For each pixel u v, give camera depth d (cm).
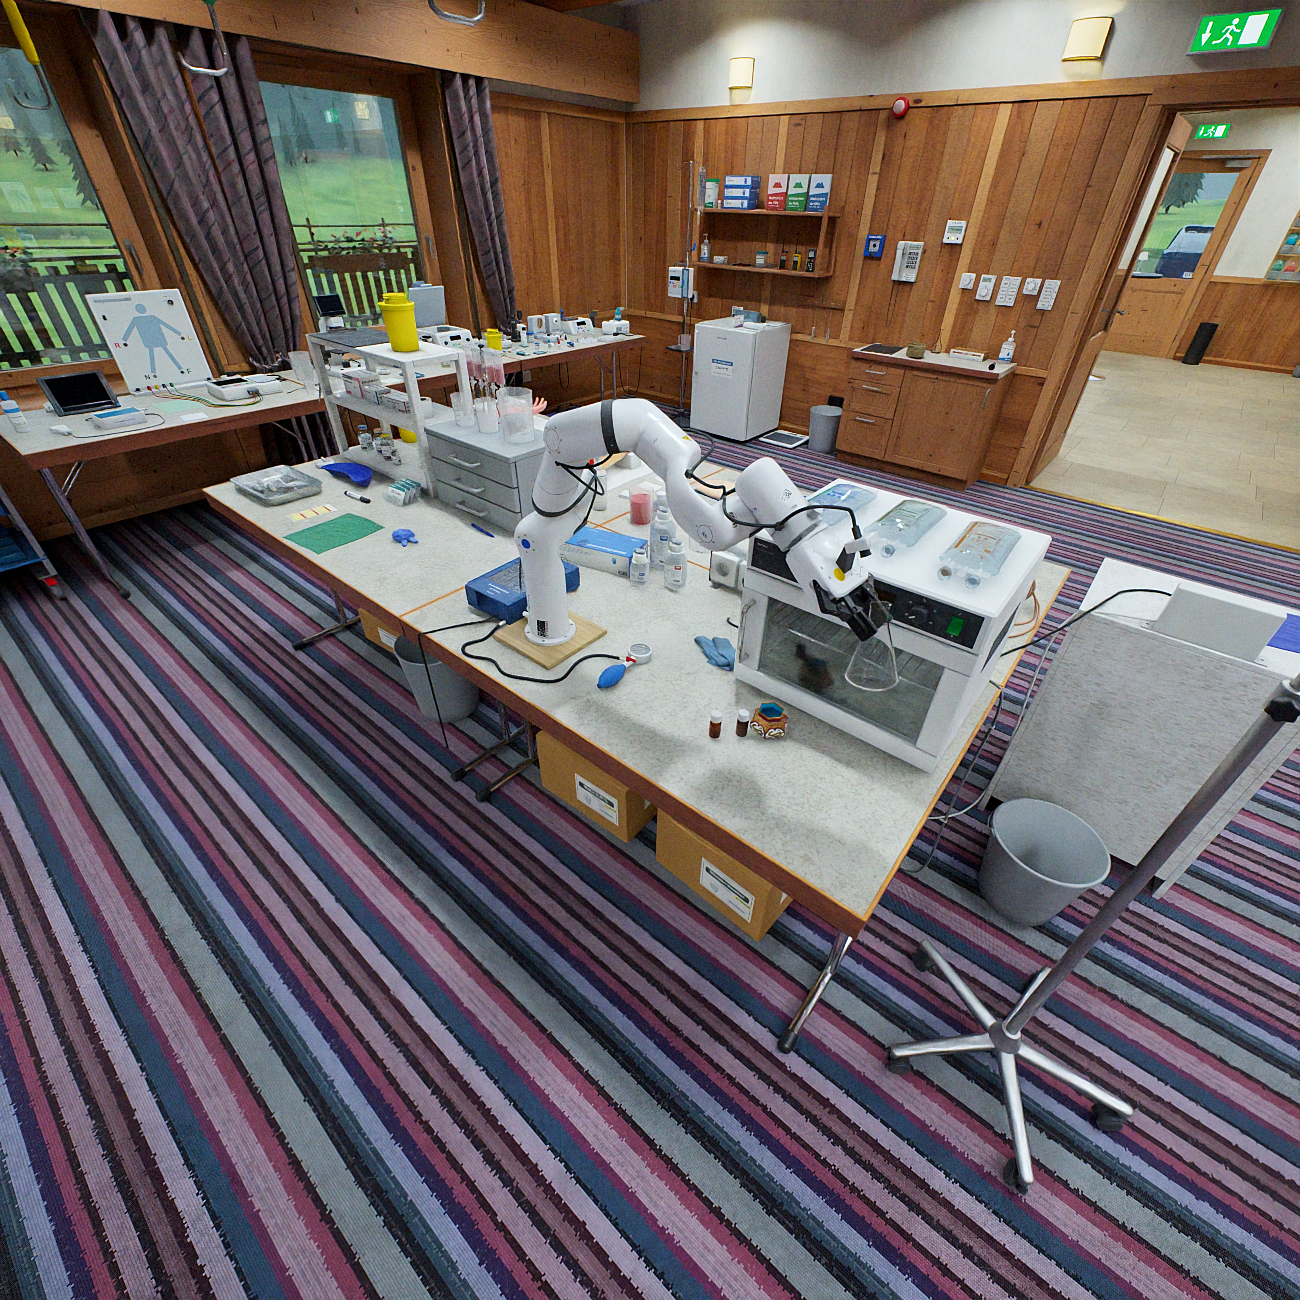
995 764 223.1
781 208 447.8
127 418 279.9
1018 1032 137.2
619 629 157.1
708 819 109.7
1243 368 807.4
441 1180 125.7
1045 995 125.4
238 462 389.0
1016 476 440.1
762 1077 141.7
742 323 473.0
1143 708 159.6
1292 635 150.5
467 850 189.1
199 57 295.8
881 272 437.5
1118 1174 128.9
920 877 184.9
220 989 154.7
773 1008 154.0
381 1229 119.6
